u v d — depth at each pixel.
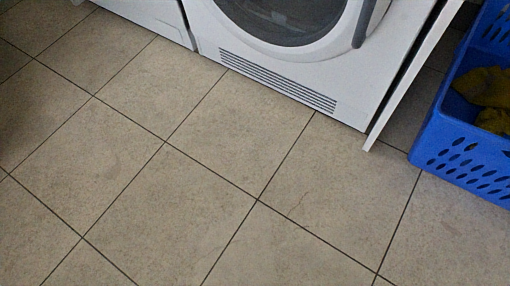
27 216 0.793
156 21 1.001
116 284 0.699
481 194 0.722
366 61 0.619
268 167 0.816
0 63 1.077
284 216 0.750
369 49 0.591
